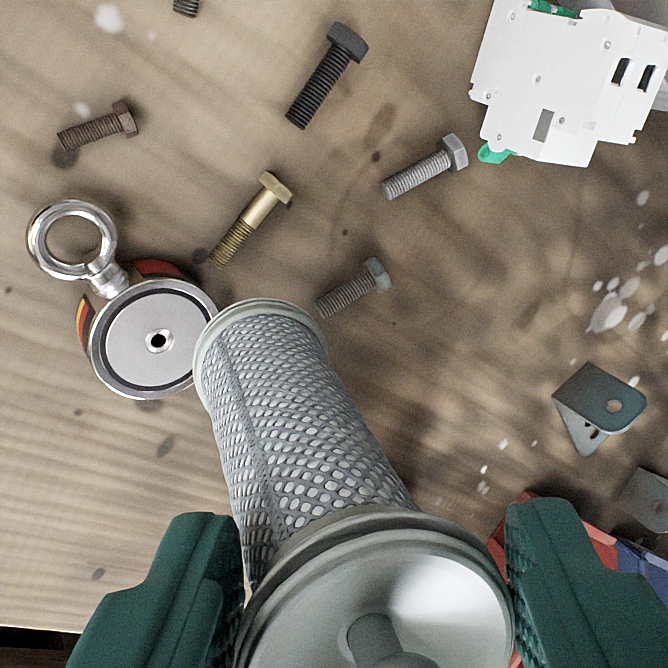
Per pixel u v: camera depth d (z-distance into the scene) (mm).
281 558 119
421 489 500
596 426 498
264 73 319
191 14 286
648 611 94
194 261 340
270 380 181
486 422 506
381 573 114
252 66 315
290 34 318
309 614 113
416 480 493
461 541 116
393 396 447
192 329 321
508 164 415
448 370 463
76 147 293
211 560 113
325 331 397
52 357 325
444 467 503
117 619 99
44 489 350
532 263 461
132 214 315
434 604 122
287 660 115
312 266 375
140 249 324
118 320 301
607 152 452
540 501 122
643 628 91
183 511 400
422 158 374
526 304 474
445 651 126
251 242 351
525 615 115
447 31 358
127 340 307
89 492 364
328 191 361
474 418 497
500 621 122
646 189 487
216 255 336
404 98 361
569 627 92
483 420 503
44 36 272
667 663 85
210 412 208
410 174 369
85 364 334
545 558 107
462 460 510
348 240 380
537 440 546
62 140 283
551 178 437
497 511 559
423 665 109
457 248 422
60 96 283
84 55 281
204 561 112
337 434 155
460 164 373
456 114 382
